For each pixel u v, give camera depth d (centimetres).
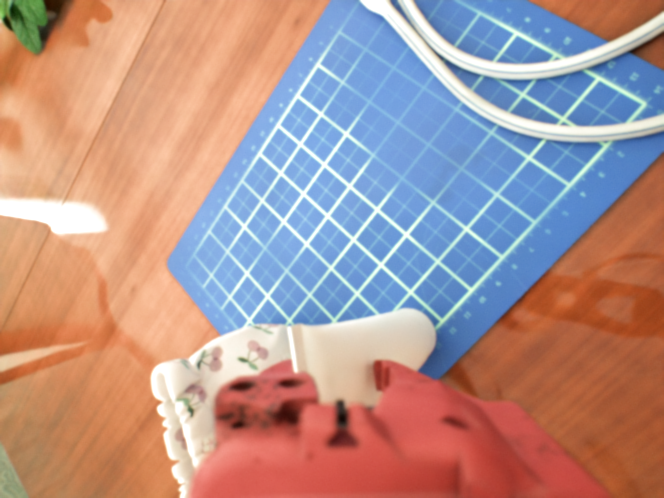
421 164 24.4
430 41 23.5
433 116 24.1
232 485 5.7
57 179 42.3
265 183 29.6
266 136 29.7
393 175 25.2
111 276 38.0
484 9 22.8
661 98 19.0
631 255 19.7
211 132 32.4
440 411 6.8
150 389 35.3
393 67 25.3
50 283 42.6
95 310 39.0
